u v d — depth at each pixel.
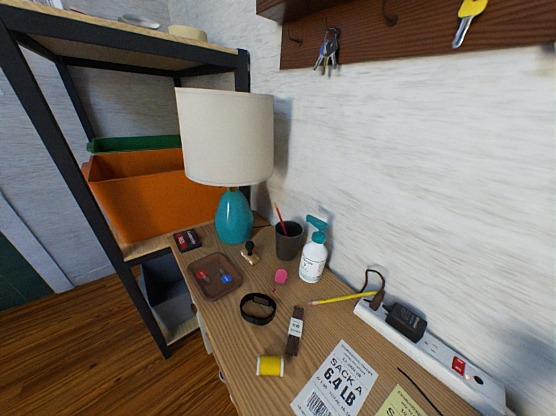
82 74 0.897
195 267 0.506
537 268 0.245
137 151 0.809
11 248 1.016
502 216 0.256
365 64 0.335
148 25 0.451
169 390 0.870
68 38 0.360
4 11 0.311
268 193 0.705
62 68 0.821
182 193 0.687
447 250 0.316
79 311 1.148
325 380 0.321
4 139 0.846
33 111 0.373
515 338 0.280
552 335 0.251
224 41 0.657
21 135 0.869
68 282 1.238
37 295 1.181
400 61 0.296
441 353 0.339
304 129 0.485
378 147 0.356
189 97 0.353
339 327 0.399
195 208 0.750
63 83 0.875
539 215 0.232
